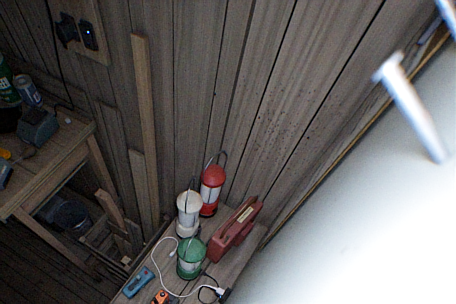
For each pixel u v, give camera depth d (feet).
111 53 1.776
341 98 1.214
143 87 1.777
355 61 1.075
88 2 1.500
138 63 1.642
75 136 2.494
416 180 0.259
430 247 0.181
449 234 0.171
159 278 2.157
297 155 1.603
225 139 1.830
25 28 2.062
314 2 0.999
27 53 2.317
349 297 0.242
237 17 1.184
